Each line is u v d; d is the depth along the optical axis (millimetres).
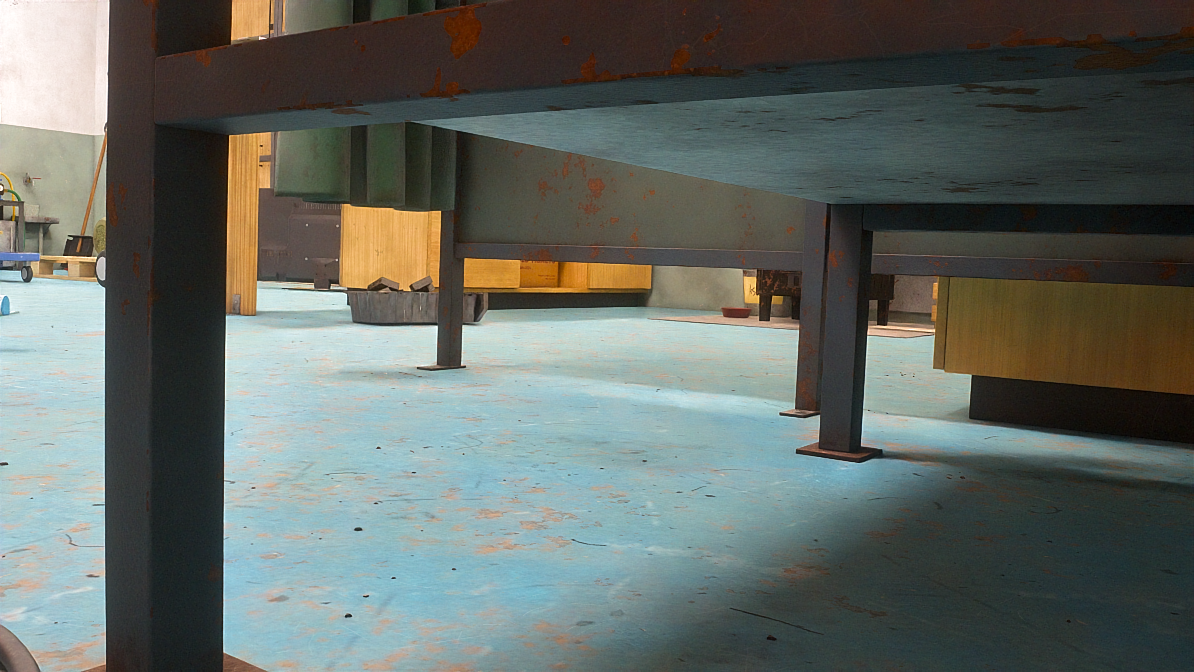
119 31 445
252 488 901
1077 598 676
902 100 469
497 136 668
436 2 1918
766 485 1006
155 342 440
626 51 289
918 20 241
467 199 1941
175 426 451
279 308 3881
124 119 444
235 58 396
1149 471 1155
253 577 655
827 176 849
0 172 7953
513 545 757
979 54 236
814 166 775
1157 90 415
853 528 847
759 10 265
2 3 8015
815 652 564
